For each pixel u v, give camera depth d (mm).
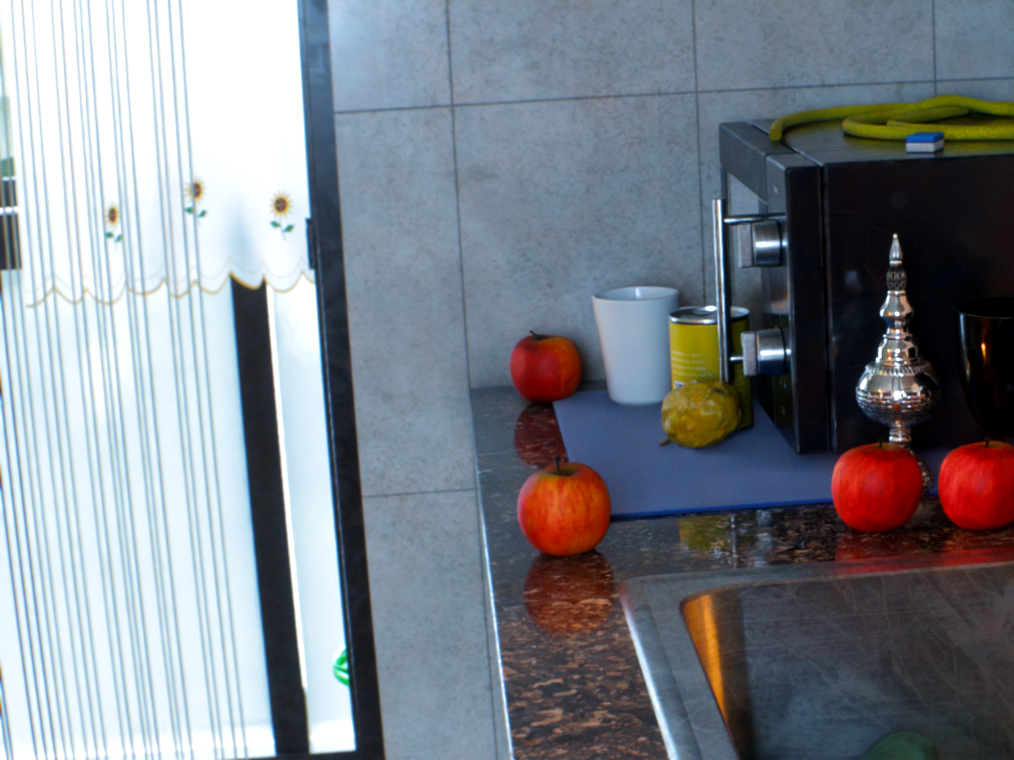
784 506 1886
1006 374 1830
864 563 1706
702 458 2050
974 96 2441
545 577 1704
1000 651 1710
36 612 2329
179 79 3419
